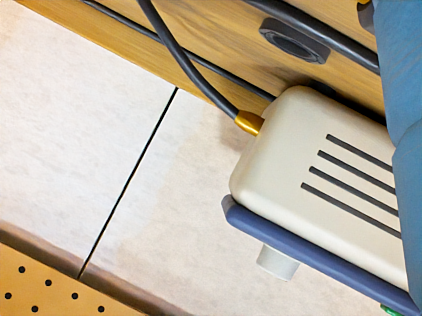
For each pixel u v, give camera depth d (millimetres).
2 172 586
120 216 592
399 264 397
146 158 593
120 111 590
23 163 587
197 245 597
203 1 361
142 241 594
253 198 399
